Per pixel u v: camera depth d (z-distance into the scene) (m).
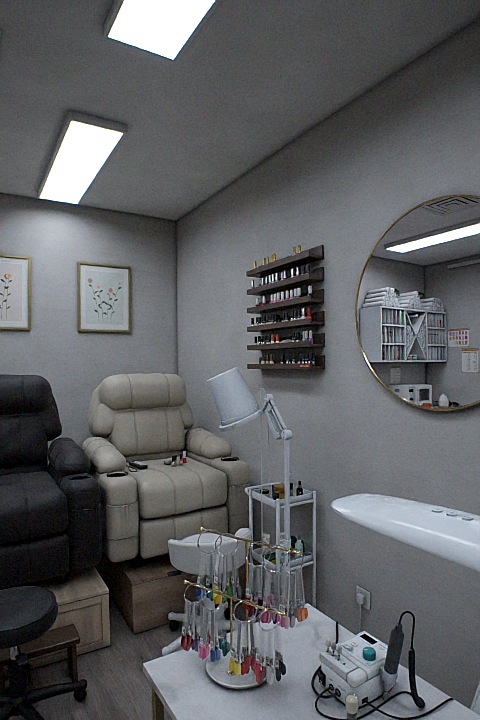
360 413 2.037
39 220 3.228
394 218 1.857
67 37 1.597
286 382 2.513
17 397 2.511
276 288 2.462
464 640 1.586
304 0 1.445
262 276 2.686
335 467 2.180
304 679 0.865
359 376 2.041
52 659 2.035
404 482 1.828
